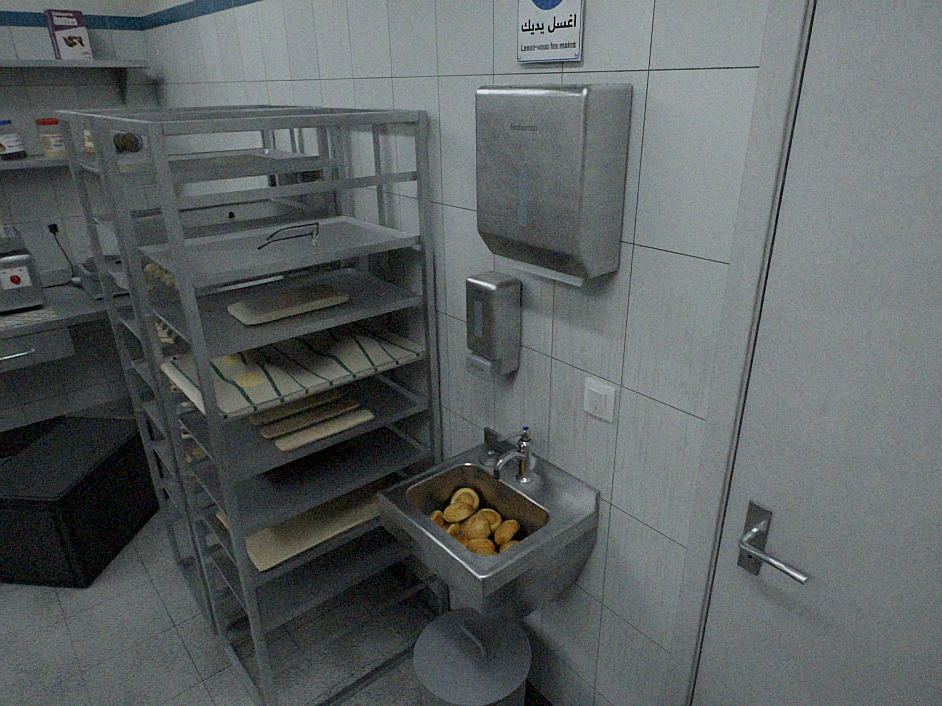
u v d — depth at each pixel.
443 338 1.783
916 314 0.868
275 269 1.438
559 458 1.533
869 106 0.844
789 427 1.056
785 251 0.982
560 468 1.537
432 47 1.486
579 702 1.750
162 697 2.012
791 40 0.883
